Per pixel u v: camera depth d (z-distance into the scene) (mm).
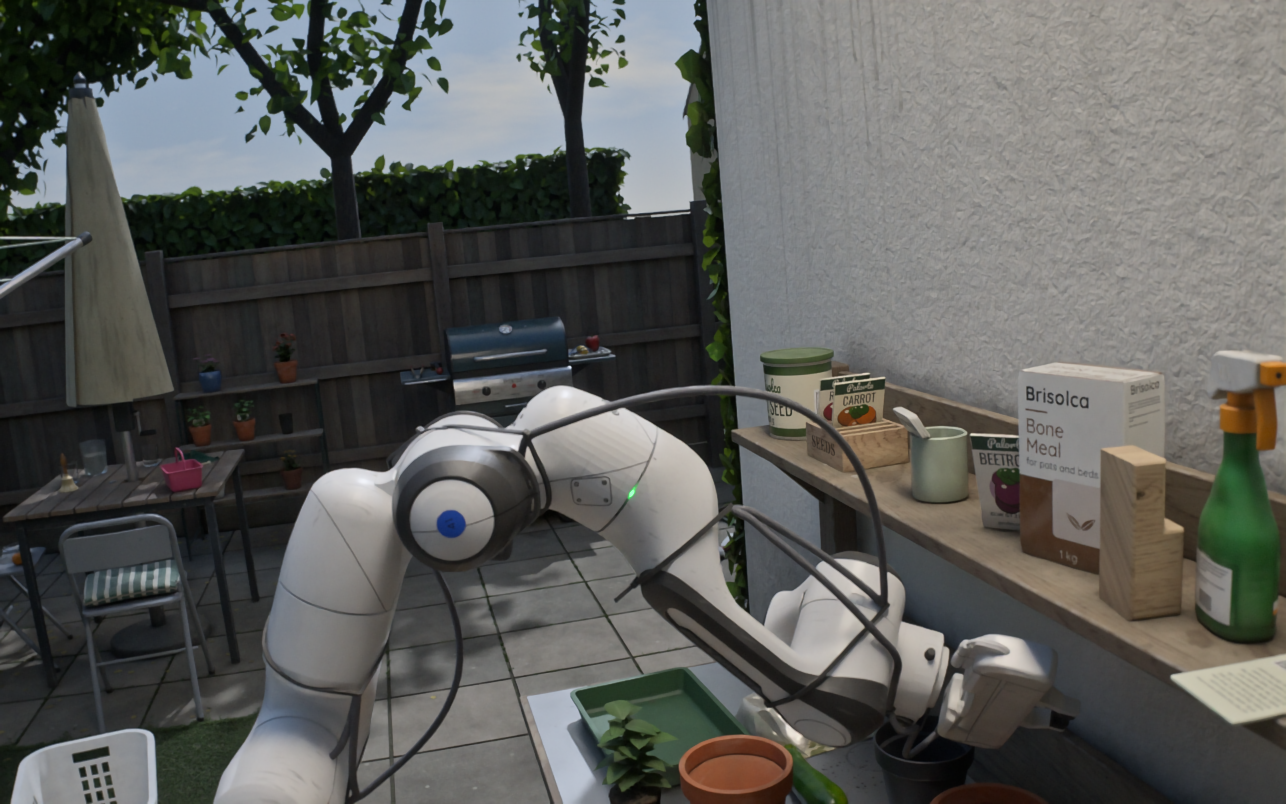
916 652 997
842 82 1625
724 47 2133
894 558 1648
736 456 2473
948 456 1187
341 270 6108
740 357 2277
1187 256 948
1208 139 901
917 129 1418
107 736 2912
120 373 4033
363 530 875
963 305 1361
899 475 1342
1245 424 745
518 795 2971
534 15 12046
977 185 1291
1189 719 1005
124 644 4240
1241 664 710
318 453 6185
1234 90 861
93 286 4005
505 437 897
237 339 6022
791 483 2062
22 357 5741
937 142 1372
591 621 4285
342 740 915
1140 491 800
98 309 4008
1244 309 885
